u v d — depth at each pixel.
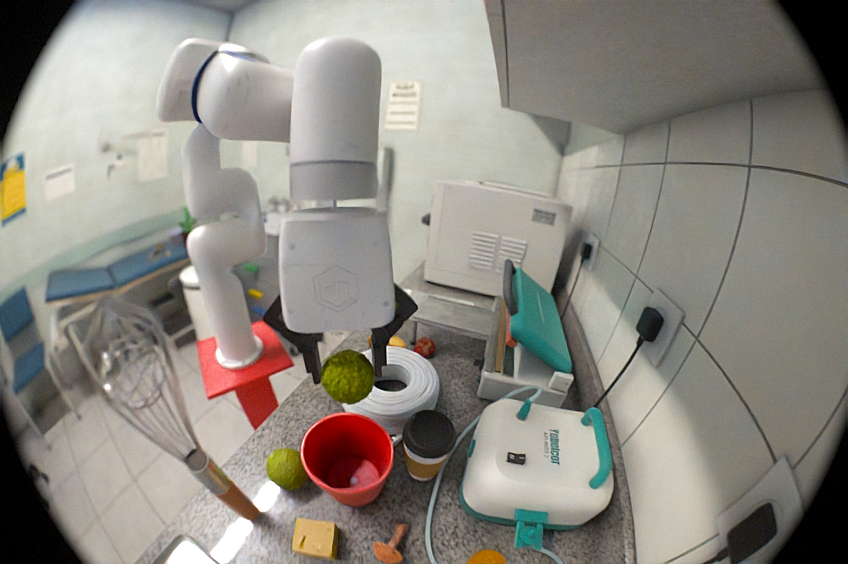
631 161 0.415
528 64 0.275
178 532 0.123
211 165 0.368
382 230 0.207
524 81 0.343
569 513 0.195
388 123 1.346
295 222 0.183
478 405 0.440
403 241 1.589
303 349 0.229
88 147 0.611
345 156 0.169
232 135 0.165
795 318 0.057
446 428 0.282
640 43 0.132
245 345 0.494
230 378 0.448
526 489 0.215
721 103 0.131
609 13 0.113
